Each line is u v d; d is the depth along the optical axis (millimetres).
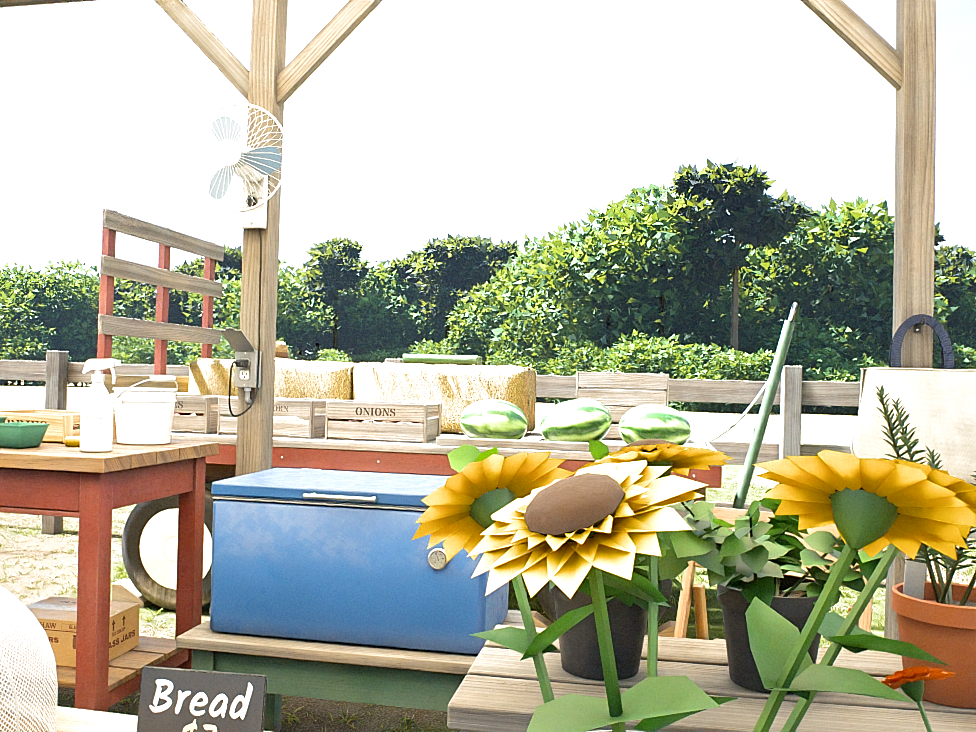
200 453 2699
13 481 2295
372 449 3756
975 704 725
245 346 2776
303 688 2208
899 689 772
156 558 3981
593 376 4386
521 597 595
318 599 2216
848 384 4937
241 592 2253
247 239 2862
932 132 2498
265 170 2707
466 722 715
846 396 4938
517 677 790
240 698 651
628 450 671
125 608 2586
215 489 2270
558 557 399
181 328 4742
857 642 550
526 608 592
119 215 4149
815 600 745
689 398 5091
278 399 4263
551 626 567
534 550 410
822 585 758
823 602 466
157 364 4588
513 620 2486
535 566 400
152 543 3986
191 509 2734
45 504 2277
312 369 4605
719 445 5056
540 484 632
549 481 633
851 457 441
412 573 2174
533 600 4380
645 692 450
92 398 2341
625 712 450
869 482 450
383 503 2192
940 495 430
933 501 440
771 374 4059
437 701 2147
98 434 2340
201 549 2775
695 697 421
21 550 5164
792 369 4896
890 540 497
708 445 4181
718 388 5063
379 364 4544
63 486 2268
